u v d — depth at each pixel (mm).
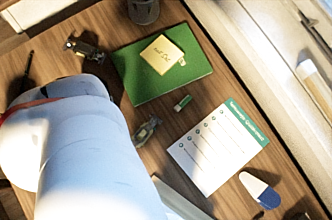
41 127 258
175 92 741
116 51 756
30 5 819
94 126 224
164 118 724
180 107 718
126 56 752
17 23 854
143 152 704
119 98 737
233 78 751
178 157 699
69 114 250
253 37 567
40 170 201
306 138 602
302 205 672
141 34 781
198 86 745
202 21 803
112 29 785
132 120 723
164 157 701
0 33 1625
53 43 775
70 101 278
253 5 586
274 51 560
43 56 766
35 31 927
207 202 675
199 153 701
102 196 155
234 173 690
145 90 729
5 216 825
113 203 156
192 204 665
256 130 715
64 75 752
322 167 626
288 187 683
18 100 329
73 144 197
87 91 349
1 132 272
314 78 519
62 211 152
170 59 738
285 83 543
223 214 668
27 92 354
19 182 260
